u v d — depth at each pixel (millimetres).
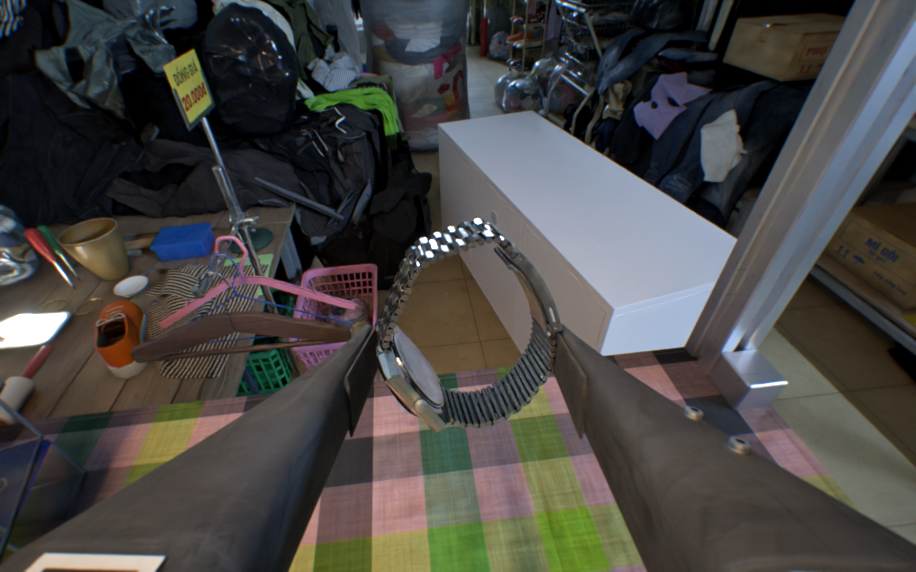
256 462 80
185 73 1104
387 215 1731
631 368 427
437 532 315
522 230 1188
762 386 364
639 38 2336
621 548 303
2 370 1035
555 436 372
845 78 265
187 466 79
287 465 82
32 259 1318
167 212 1575
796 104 1536
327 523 322
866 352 1558
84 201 1551
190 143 1534
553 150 1489
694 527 65
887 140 269
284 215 1580
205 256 1387
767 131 1592
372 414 395
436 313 1795
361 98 2001
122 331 1068
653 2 2153
